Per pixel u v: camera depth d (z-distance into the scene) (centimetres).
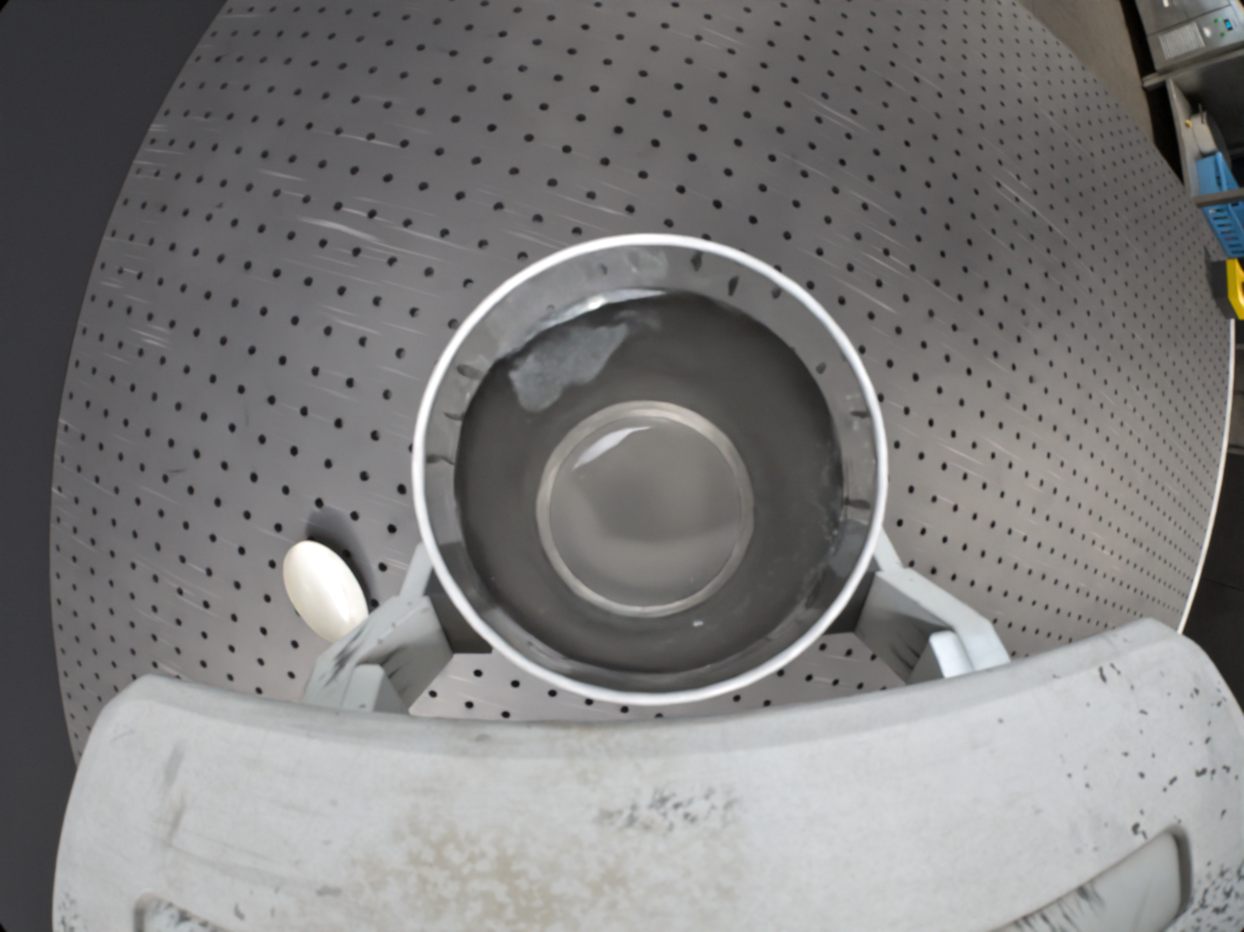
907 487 36.6
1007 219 35.8
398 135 28.8
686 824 5.3
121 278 26.4
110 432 27.6
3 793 15.7
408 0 27.2
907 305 35.1
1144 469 42.2
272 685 31.5
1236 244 112.0
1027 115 35.3
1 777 16.2
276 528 30.9
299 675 31.8
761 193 32.7
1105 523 41.5
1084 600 42.1
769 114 32.1
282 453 30.2
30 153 14.0
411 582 9.9
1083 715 5.4
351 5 26.5
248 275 28.4
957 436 36.9
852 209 33.7
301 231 28.7
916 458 36.5
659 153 31.4
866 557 6.6
